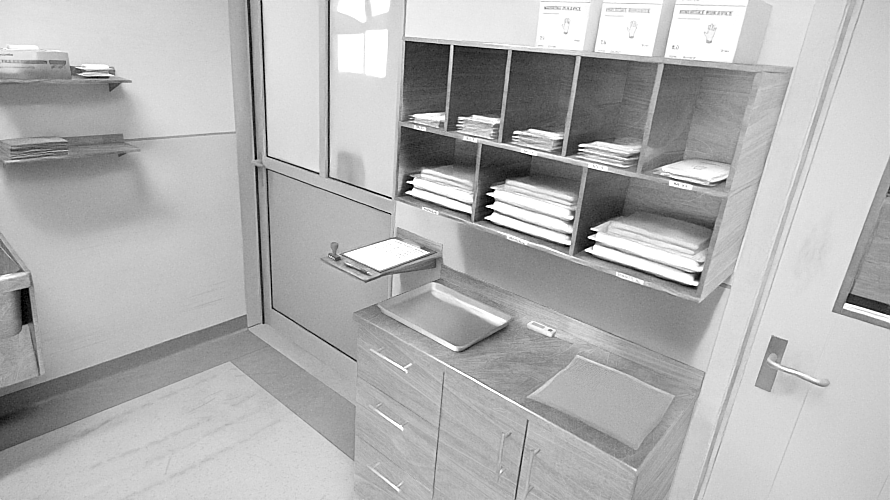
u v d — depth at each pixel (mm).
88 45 2364
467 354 1658
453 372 1583
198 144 2851
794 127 1283
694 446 1625
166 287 2949
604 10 1264
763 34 1260
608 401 1487
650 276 1343
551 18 1355
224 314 3271
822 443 1499
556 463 1429
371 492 2062
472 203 1675
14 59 2062
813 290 1432
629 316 1678
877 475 1429
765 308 1518
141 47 2520
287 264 3178
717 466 1711
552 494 1462
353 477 2347
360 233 2664
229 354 3144
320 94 2609
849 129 1307
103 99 2466
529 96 1541
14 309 1984
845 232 1358
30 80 2096
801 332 1472
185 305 3063
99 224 2606
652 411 1460
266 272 3334
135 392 2764
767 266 1399
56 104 2339
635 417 1430
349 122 2544
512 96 1479
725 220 1197
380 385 1870
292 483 2291
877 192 1297
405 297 1958
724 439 1677
